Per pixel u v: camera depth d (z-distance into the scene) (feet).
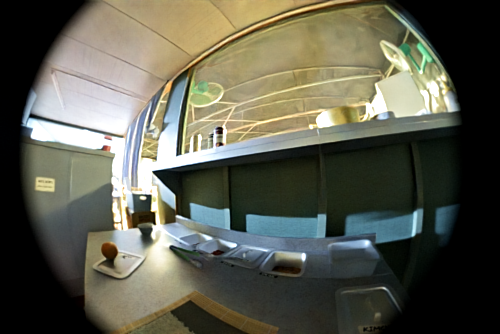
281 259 1.567
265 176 2.400
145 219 3.516
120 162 9.593
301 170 2.084
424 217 0.756
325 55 4.319
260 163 2.484
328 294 0.615
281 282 0.940
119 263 0.854
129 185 3.465
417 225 0.777
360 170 1.560
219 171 2.957
